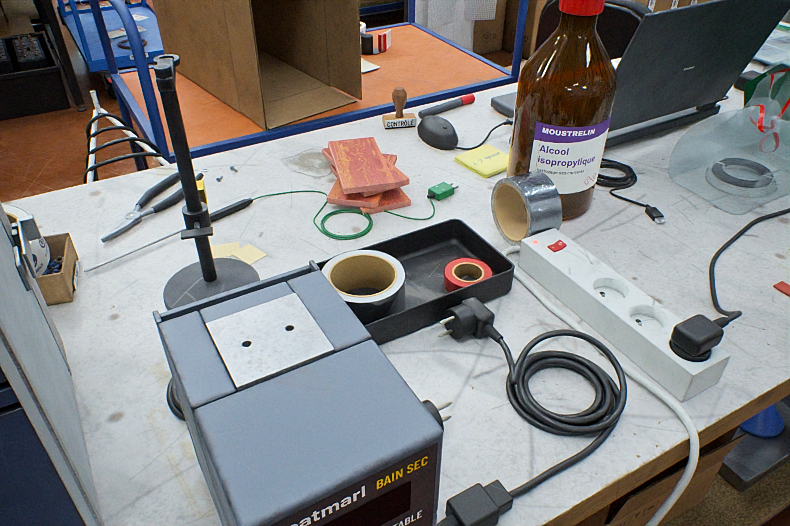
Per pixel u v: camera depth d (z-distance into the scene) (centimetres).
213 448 37.3
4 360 39.3
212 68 167.2
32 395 41.6
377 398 40.4
